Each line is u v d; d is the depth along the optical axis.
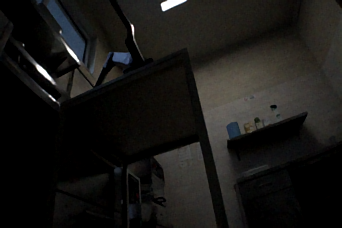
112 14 2.757
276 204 1.694
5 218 0.626
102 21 2.809
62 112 0.672
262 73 3.042
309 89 2.659
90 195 0.804
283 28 3.285
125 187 1.023
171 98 0.755
